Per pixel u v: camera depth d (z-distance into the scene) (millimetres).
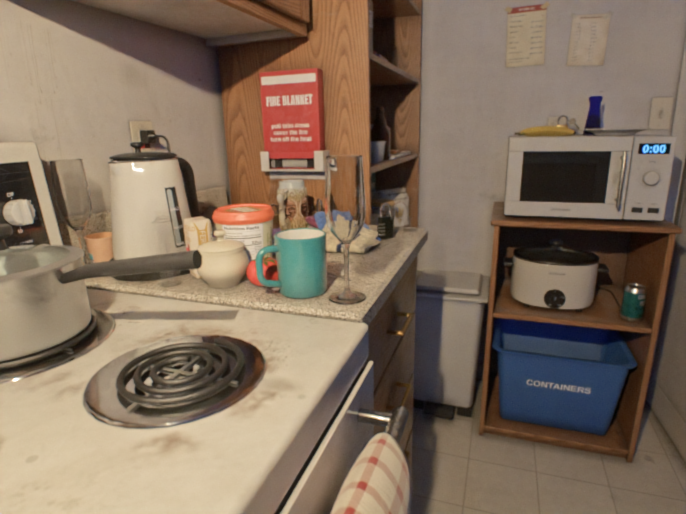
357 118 1184
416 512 1385
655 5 1535
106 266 514
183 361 507
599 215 1405
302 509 408
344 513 387
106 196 956
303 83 1165
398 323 1001
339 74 1170
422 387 1873
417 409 1903
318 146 1197
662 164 1311
